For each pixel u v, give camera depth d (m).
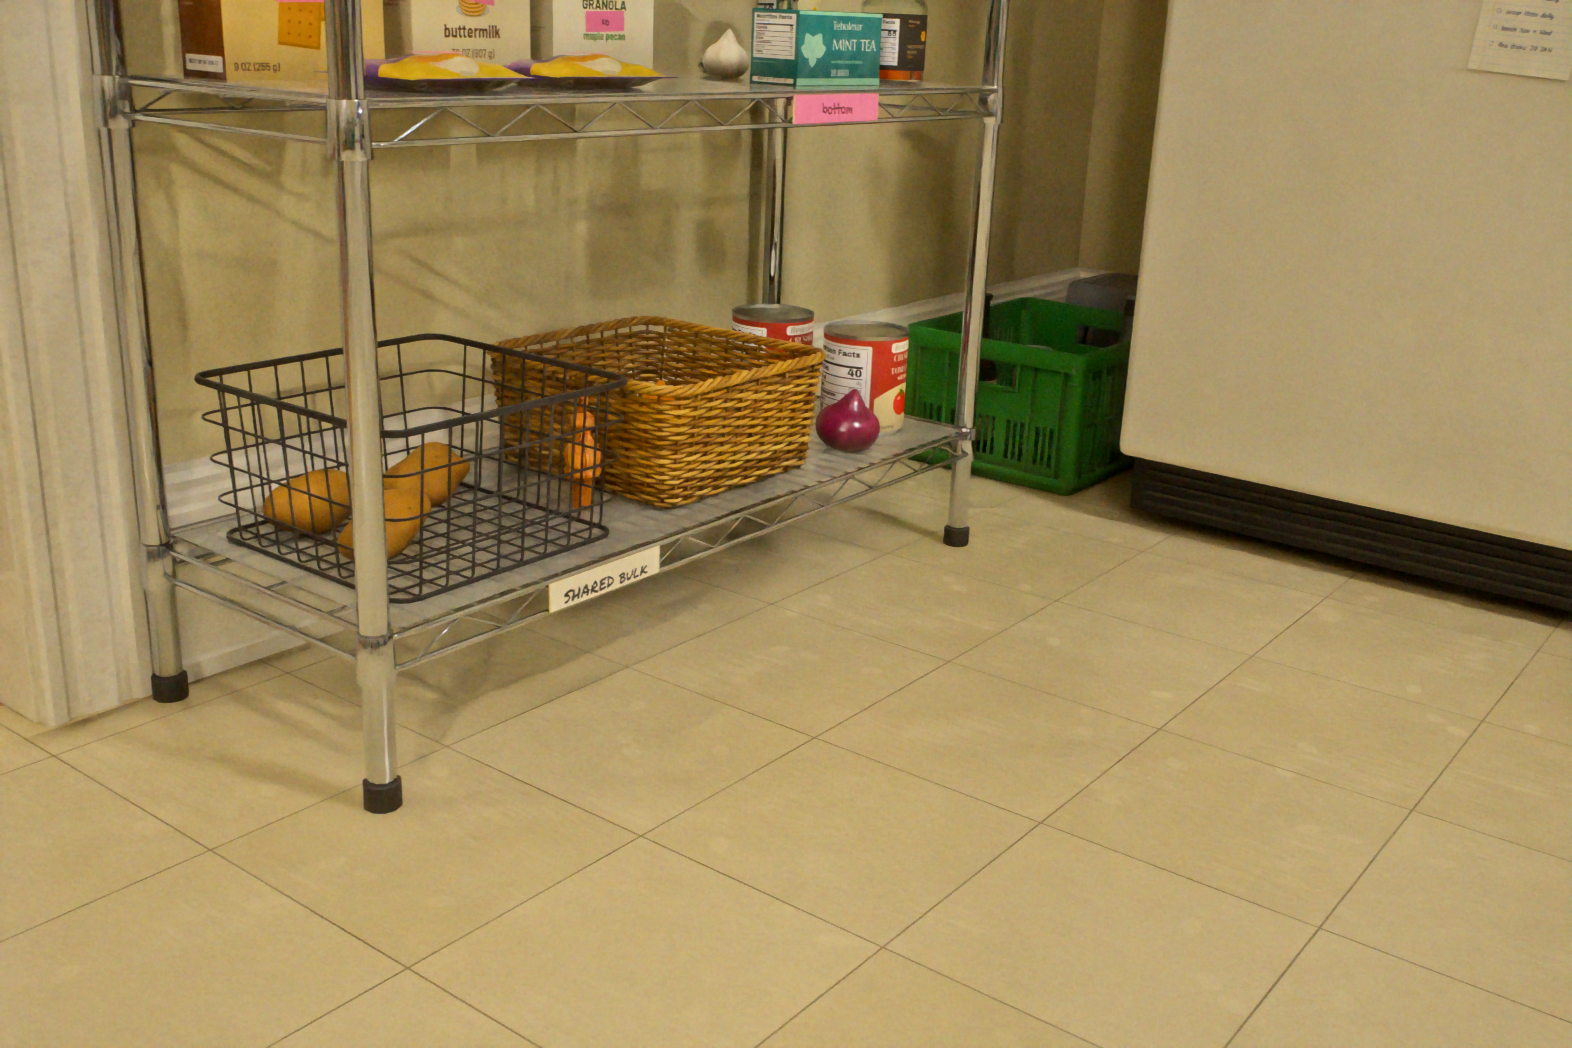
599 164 1.734
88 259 1.265
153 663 1.382
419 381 1.595
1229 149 1.775
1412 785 1.328
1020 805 1.266
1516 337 1.632
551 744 1.337
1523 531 1.673
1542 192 1.585
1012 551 1.876
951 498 1.872
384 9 1.358
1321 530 1.850
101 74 1.213
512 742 1.338
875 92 1.523
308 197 1.438
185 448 1.394
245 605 1.464
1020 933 1.087
